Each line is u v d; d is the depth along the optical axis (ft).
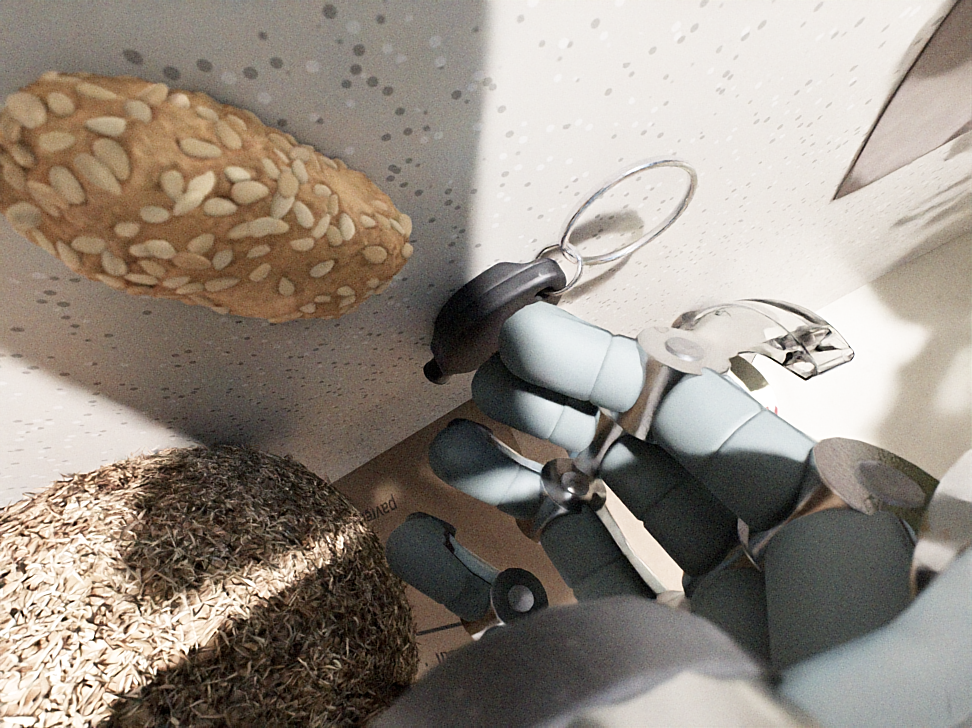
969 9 0.240
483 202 0.246
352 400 0.432
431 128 0.187
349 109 0.165
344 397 0.418
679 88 0.215
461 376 0.485
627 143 0.241
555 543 0.292
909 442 0.885
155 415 0.314
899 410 0.897
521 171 0.233
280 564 0.276
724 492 0.197
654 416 0.230
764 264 0.528
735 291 0.585
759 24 0.196
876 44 0.239
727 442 0.196
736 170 0.307
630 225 0.326
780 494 0.174
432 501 0.593
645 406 0.237
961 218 0.707
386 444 0.620
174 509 0.275
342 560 0.310
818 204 0.419
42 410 0.256
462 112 0.185
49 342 0.210
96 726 0.195
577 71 0.186
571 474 0.316
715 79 0.218
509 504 0.309
